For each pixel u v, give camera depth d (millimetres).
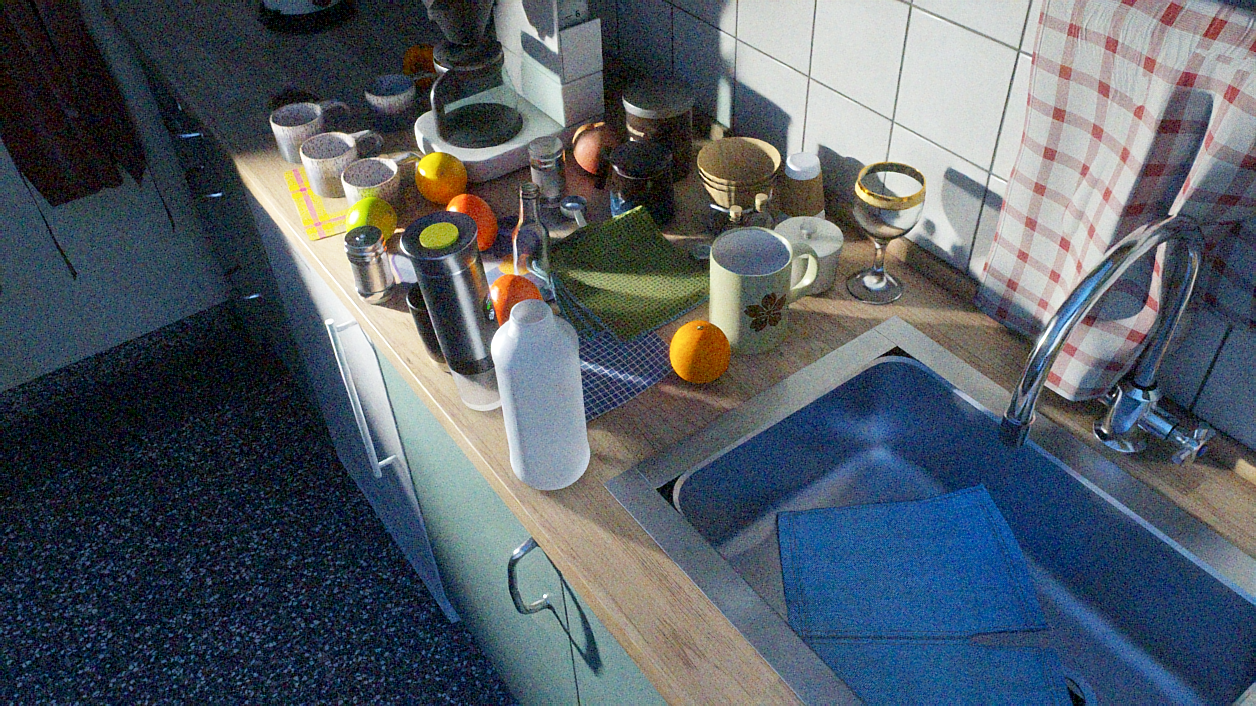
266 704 1904
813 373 1202
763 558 1217
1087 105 960
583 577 1004
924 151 1251
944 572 1190
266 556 2155
